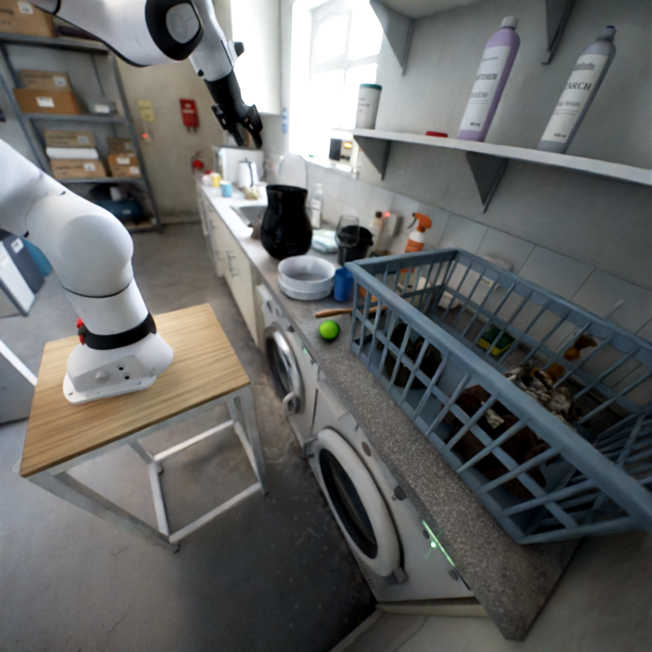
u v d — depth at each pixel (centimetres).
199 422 136.1
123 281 43.4
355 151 126.2
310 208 159.8
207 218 218.4
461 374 62.4
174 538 86.6
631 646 17.6
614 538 31.3
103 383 49.6
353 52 122.8
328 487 92.1
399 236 108.5
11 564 81.5
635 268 50.6
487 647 30.9
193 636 75.9
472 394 45.5
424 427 47.6
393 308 44.3
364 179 119.7
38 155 239.7
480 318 84.9
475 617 39.9
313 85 156.9
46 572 81.9
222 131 340.0
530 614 29.2
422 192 93.7
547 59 52.6
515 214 68.9
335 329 64.6
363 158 116.6
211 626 78.4
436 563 48.0
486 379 30.0
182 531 88.5
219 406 145.3
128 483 108.8
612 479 20.9
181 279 250.9
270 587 88.2
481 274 63.1
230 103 57.2
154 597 81.9
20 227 34.6
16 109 213.9
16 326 174.4
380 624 71.3
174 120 308.1
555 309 51.1
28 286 201.0
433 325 37.0
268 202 87.7
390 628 62.8
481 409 33.9
